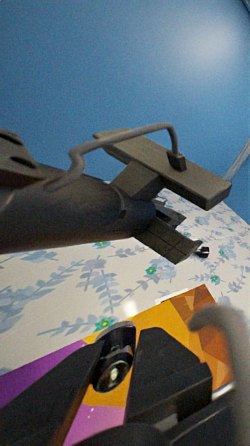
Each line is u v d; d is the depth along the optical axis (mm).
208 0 405
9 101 344
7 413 64
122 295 256
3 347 165
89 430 144
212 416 61
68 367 87
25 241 60
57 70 351
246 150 809
